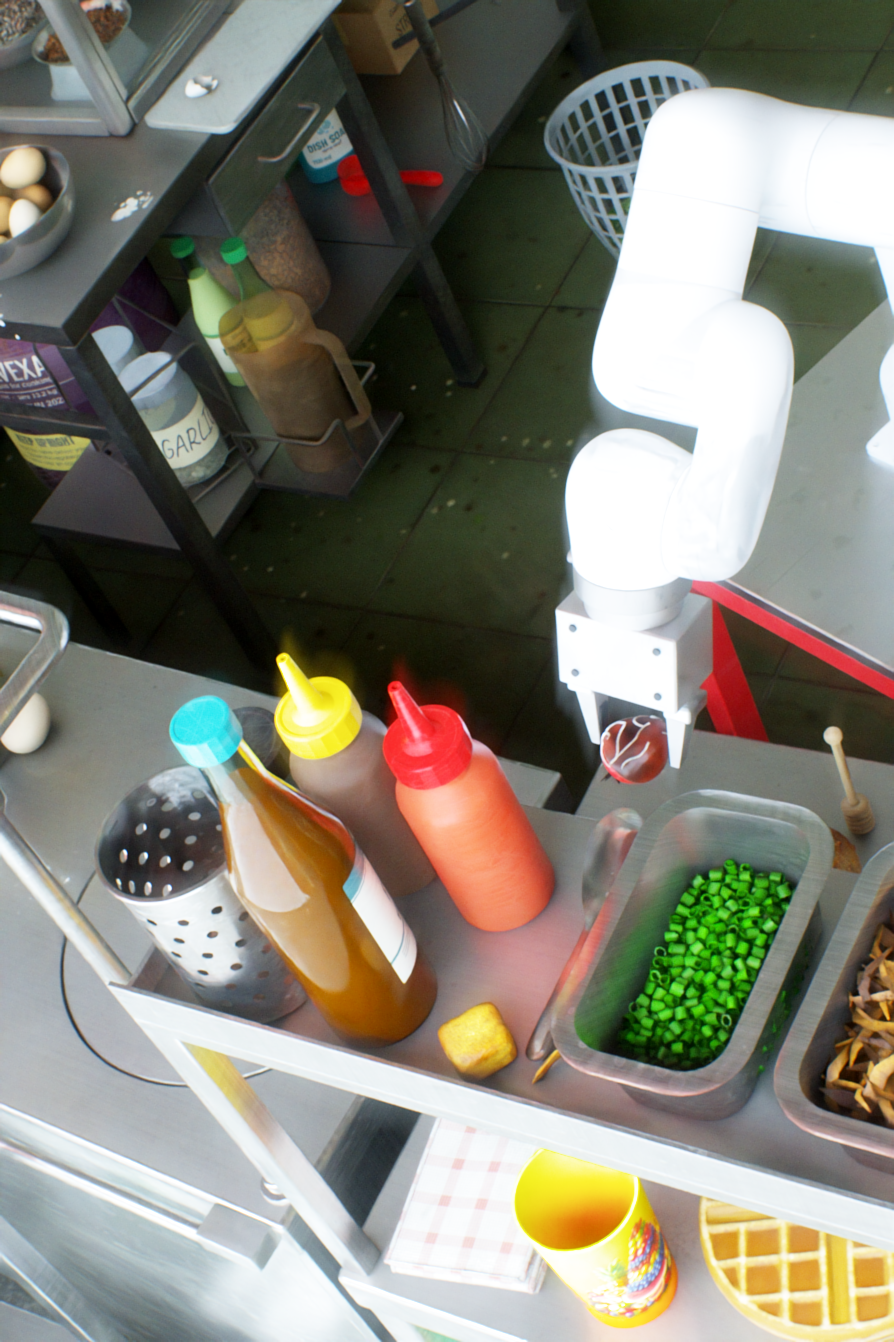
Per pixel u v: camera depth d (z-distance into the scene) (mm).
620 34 3726
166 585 3220
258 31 2787
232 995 1255
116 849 1243
